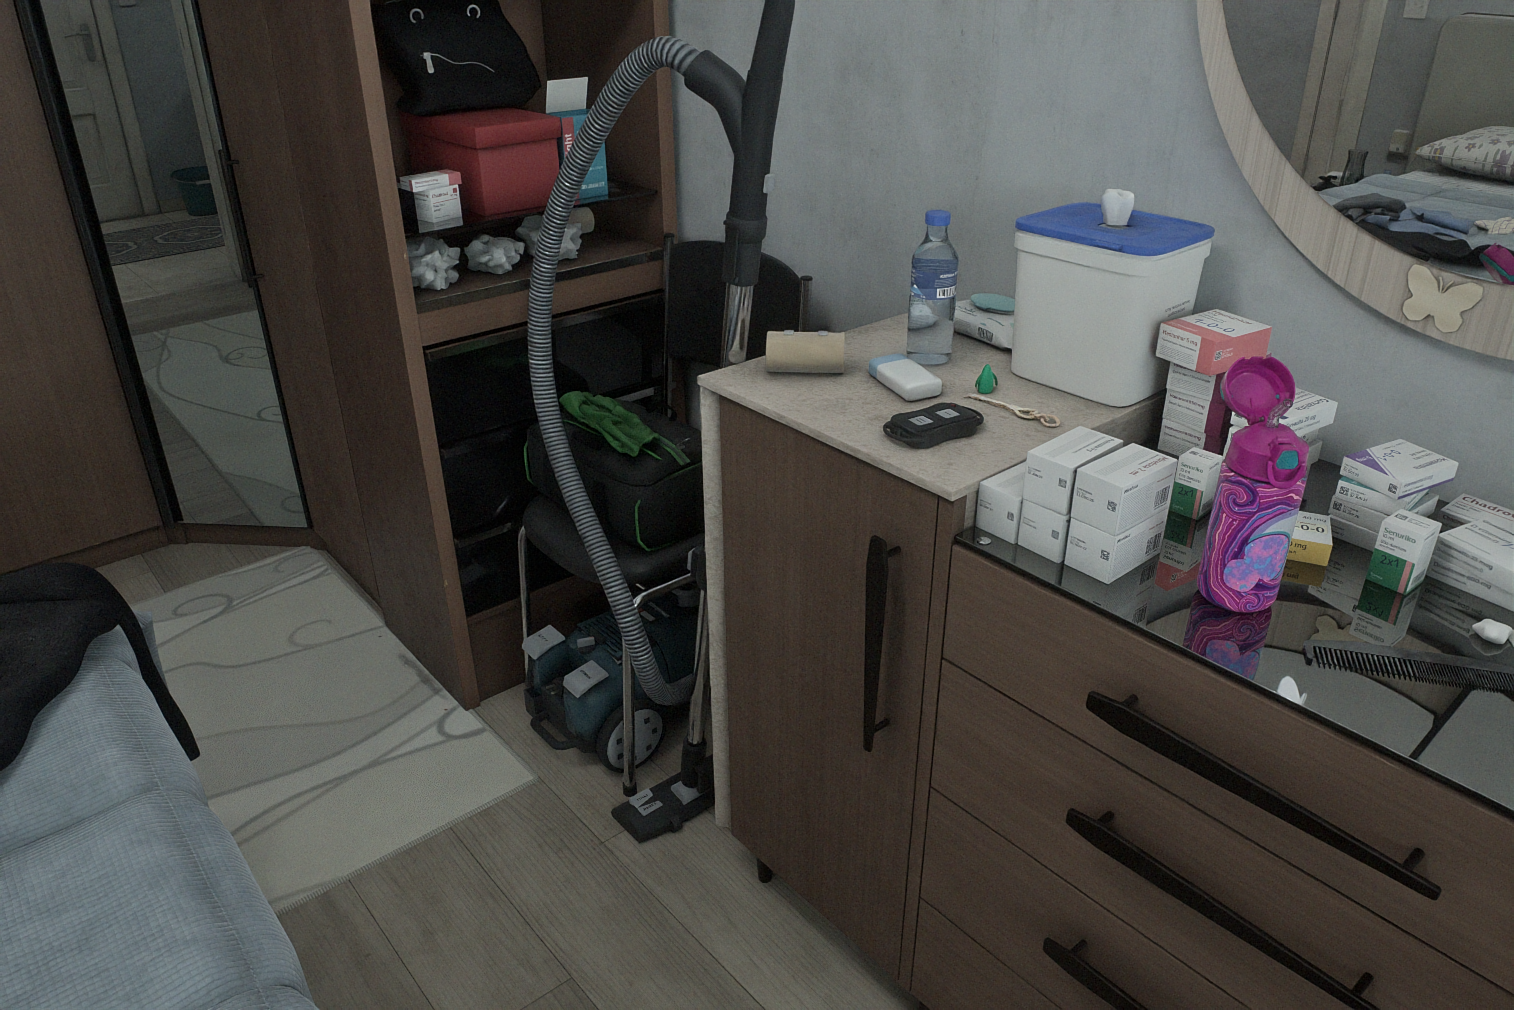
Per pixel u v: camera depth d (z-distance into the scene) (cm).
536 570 222.7
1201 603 102.0
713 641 159.5
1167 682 97.9
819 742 146.1
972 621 115.4
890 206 172.9
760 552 142.8
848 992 163.4
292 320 234.5
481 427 202.1
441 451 198.4
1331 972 93.4
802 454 129.3
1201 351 120.7
